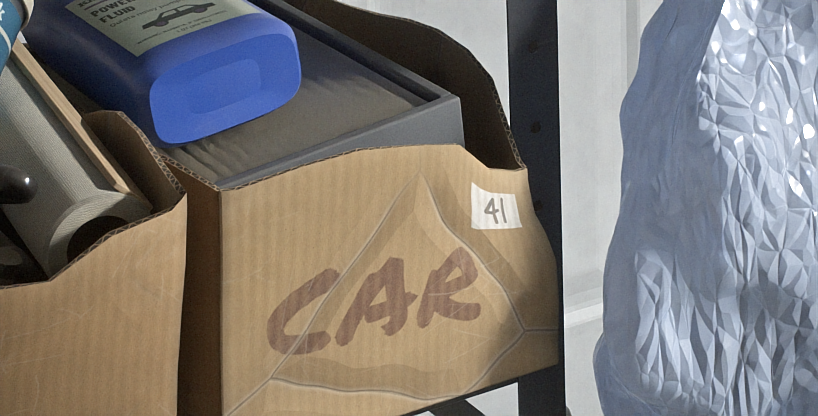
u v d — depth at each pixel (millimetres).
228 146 1241
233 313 1143
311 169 1124
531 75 1286
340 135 1219
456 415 1331
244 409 1174
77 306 1039
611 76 2056
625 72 2064
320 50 1357
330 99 1286
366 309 1192
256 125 1262
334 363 1197
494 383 1272
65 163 1106
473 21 1943
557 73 1296
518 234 1242
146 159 1112
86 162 1108
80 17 1270
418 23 1361
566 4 1996
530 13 1273
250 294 1143
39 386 1060
